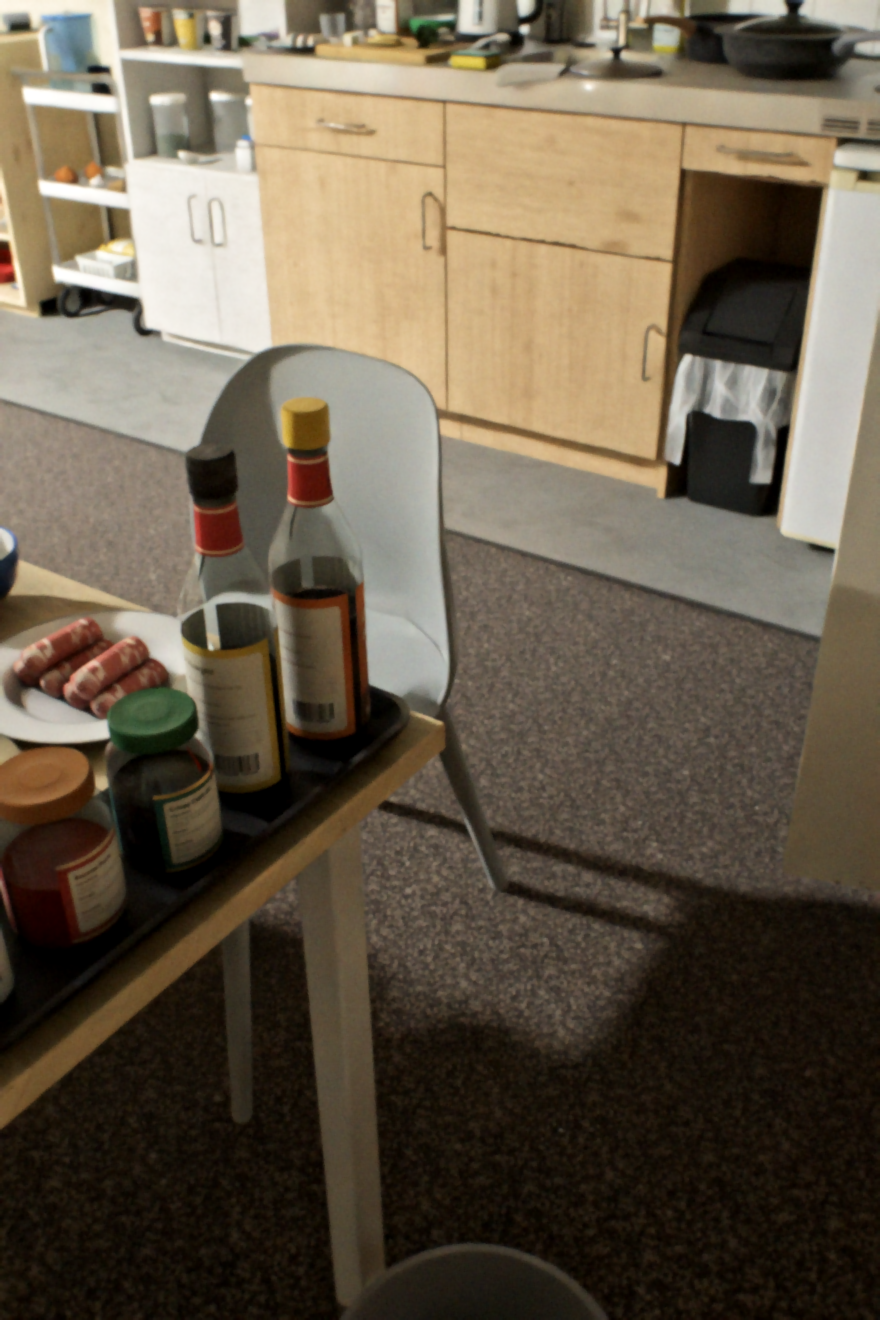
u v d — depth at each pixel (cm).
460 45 308.9
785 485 289.5
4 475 327.0
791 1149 152.6
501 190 295.7
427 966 178.8
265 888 85.4
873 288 249.1
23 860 78.1
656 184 273.6
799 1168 150.3
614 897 190.2
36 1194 148.8
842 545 154.7
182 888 83.3
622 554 284.8
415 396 153.7
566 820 205.7
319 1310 136.3
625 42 313.5
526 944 182.2
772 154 253.3
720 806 208.2
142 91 381.8
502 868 190.2
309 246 335.6
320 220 329.7
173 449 339.3
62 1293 138.4
